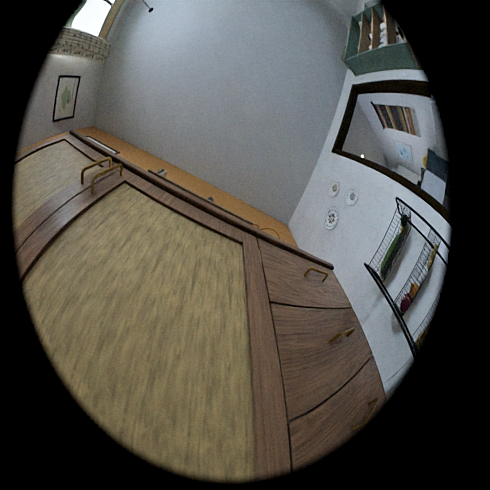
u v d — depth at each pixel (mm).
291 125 1700
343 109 1370
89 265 130
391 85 445
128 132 1677
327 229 1359
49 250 69
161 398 71
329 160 1588
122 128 1639
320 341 211
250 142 1806
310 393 108
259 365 151
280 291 311
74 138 294
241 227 461
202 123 1711
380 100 865
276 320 236
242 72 1460
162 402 67
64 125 774
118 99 1446
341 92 1413
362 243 837
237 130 1750
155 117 1640
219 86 1533
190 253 292
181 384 98
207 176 1974
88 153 302
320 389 111
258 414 83
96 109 1416
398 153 1113
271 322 229
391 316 311
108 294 128
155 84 1456
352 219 1029
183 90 1531
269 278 334
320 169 1757
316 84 1437
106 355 68
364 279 701
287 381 131
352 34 713
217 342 170
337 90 1414
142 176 396
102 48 770
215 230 393
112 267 162
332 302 348
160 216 327
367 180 906
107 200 250
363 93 1018
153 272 209
